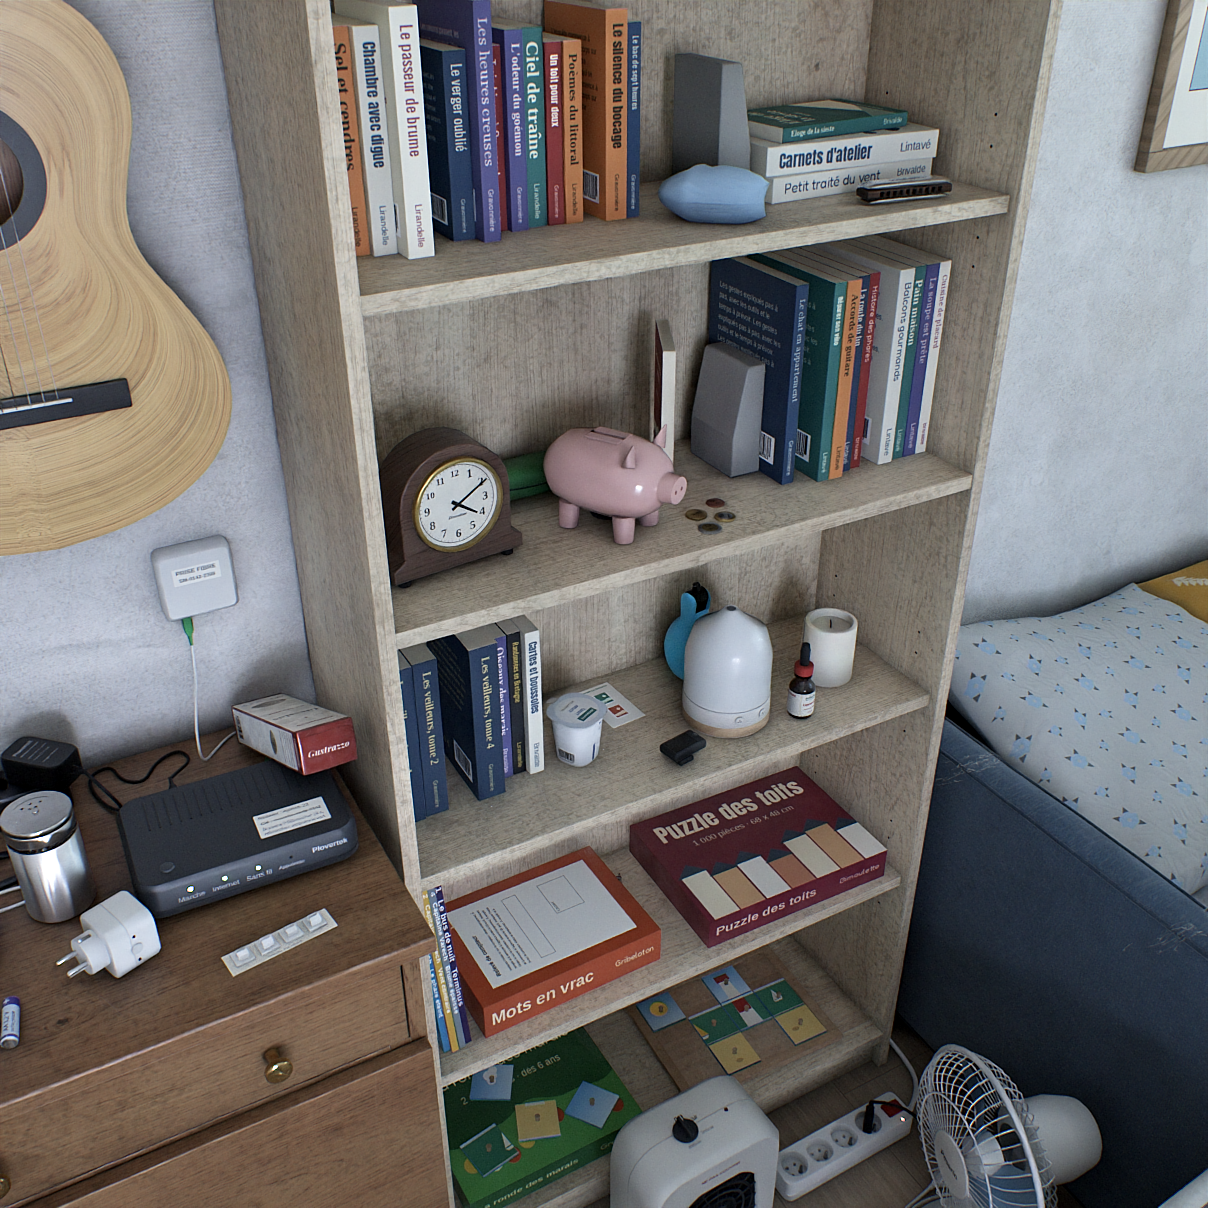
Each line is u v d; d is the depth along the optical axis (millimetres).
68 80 991
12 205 1091
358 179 1087
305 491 1264
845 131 1317
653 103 1337
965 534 1500
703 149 1276
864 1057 1982
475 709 1384
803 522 1360
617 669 1684
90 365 1097
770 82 1395
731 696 1516
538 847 1403
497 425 1422
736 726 1538
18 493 1116
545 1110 1768
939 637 1588
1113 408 1994
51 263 1045
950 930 1804
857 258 1427
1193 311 1982
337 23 1039
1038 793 1642
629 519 1300
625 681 1662
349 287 992
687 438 1562
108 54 997
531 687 1430
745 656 1496
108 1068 1038
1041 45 1227
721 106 1232
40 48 972
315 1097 1189
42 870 1140
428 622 1183
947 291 1423
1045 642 1895
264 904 1195
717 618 1517
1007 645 1872
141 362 1117
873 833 1832
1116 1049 1559
